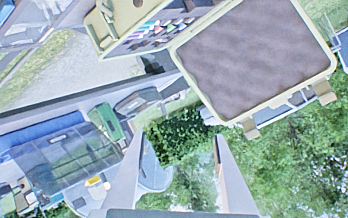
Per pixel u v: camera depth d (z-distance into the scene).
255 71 0.922
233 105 0.990
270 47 0.893
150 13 0.703
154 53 3.627
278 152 21.379
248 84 0.945
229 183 0.252
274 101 0.930
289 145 30.204
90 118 1.063
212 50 0.953
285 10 0.846
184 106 11.585
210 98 1.010
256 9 0.868
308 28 0.838
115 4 0.749
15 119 0.789
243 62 0.929
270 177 20.528
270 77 0.914
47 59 2.794
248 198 0.241
